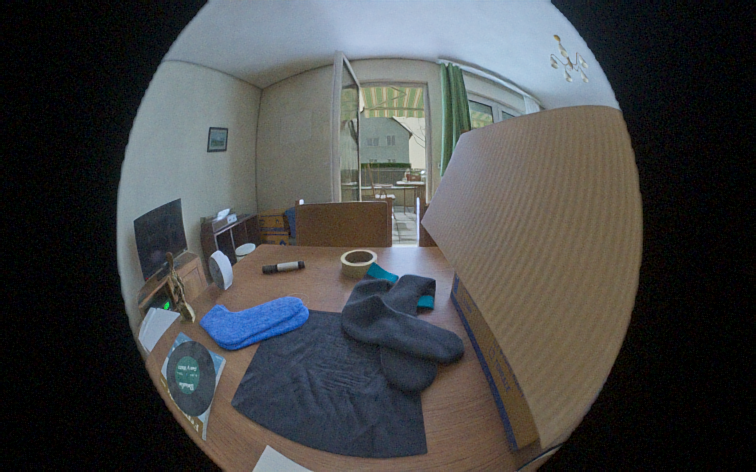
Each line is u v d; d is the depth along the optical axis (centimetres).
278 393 14.2
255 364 17.3
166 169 51.5
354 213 69.7
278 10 50.5
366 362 22.1
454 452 7.0
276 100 206.4
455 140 192.7
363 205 69.5
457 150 26.7
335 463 6.7
